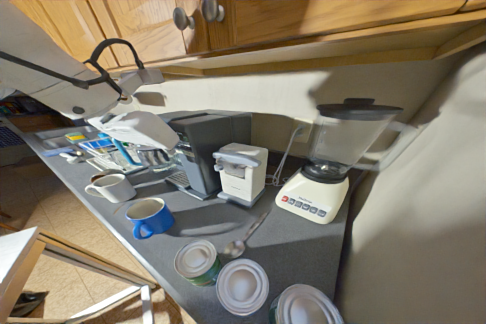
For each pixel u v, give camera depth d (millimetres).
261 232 381
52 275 983
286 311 177
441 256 142
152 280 953
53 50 169
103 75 199
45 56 164
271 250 338
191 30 248
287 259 320
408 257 178
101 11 327
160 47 302
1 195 1740
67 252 461
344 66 391
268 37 200
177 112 454
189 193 506
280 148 652
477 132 173
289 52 340
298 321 169
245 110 629
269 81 510
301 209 406
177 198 502
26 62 148
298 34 183
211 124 371
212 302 256
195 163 394
